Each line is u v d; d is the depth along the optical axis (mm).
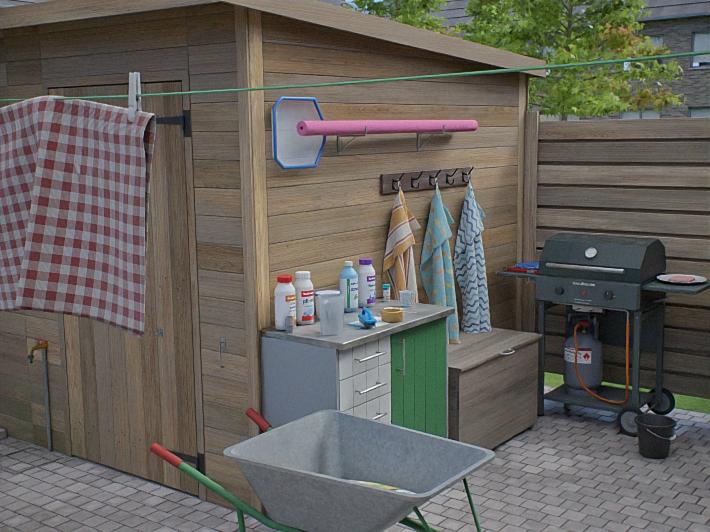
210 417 4254
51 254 1475
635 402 5161
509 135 5749
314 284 4305
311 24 4139
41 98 1476
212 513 4212
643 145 5473
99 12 3990
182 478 4427
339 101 4346
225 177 3991
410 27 4598
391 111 4697
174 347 4339
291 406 3957
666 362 5561
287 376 3949
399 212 4690
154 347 4428
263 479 3250
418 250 5009
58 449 5041
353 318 4220
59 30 4554
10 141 1537
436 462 3386
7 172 1546
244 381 4086
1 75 4903
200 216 4119
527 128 5891
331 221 4371
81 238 1472
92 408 4797
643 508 4205
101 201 1442
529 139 5893
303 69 4119
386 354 4066
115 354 4620
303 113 4123
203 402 4271
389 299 4612
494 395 4876
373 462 3572
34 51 4700
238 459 3244
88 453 4870
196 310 4211
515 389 5072
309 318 4091
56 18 4175
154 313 4395
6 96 4901
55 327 4911
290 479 3169
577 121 5703
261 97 3915
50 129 1466
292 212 4137
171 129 4154
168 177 4208
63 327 4860
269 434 3499
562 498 4330
